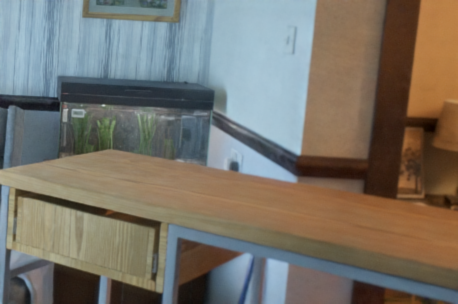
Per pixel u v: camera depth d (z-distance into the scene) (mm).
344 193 1960
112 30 3585
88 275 3367
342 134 2442
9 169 2021
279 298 2559
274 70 2726
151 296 3384
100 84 3254
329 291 2511
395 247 1510
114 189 1863
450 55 3619
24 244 1976
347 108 2431
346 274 1508
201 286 3372
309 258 1548
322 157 2442
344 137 2444
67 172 2024
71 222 1882
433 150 3679
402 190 3541
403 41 2393
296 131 2489
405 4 2378
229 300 3106
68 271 3364
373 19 2395
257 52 2924
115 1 3559
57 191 1904
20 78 3610
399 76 2408
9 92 3618
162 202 1762
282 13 2677
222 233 1655
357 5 2389
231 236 1643
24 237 1971
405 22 2386
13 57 3596
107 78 3532
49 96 3623
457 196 3542
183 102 3268
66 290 3375
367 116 2436
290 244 1569
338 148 2448
